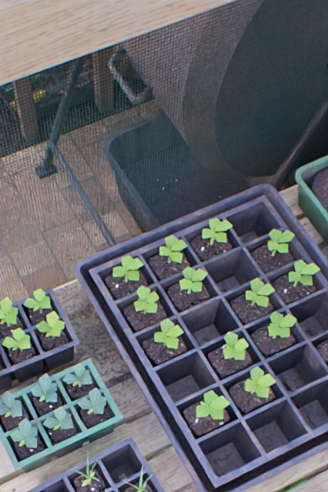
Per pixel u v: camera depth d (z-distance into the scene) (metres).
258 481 0.693
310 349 0.753
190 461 0.755
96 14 0.579
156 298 0.739
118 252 0.799
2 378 0.756
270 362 0.749
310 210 0.855
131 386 0.791
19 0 0.536
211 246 0.807
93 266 0.797
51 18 0.562
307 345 0.756
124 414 0.778
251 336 0.768
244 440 0.729
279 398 0.742
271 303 0.789
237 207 0.819
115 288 0.784
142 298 0.750
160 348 0.757
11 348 0.756
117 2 0.579
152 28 0.620
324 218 0.818
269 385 0.701
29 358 0.751
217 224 0.786
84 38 0.594
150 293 0.784
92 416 0.727
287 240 0.769
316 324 0.819
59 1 0.552
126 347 0.806
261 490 0.747
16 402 0.710
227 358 0.753
